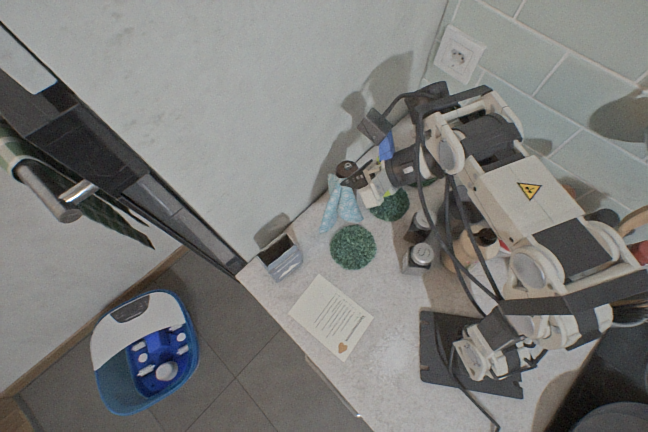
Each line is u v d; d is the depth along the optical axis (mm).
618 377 651
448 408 634
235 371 1477
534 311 349
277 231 752
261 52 367
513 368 518
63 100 269
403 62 665
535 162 368
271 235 740
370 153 838
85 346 1523
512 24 584
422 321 689
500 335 453
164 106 322
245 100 396
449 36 666
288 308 698
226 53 335
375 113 494
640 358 663
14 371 1382
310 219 772
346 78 537
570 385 651
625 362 660
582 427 617
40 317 1281
